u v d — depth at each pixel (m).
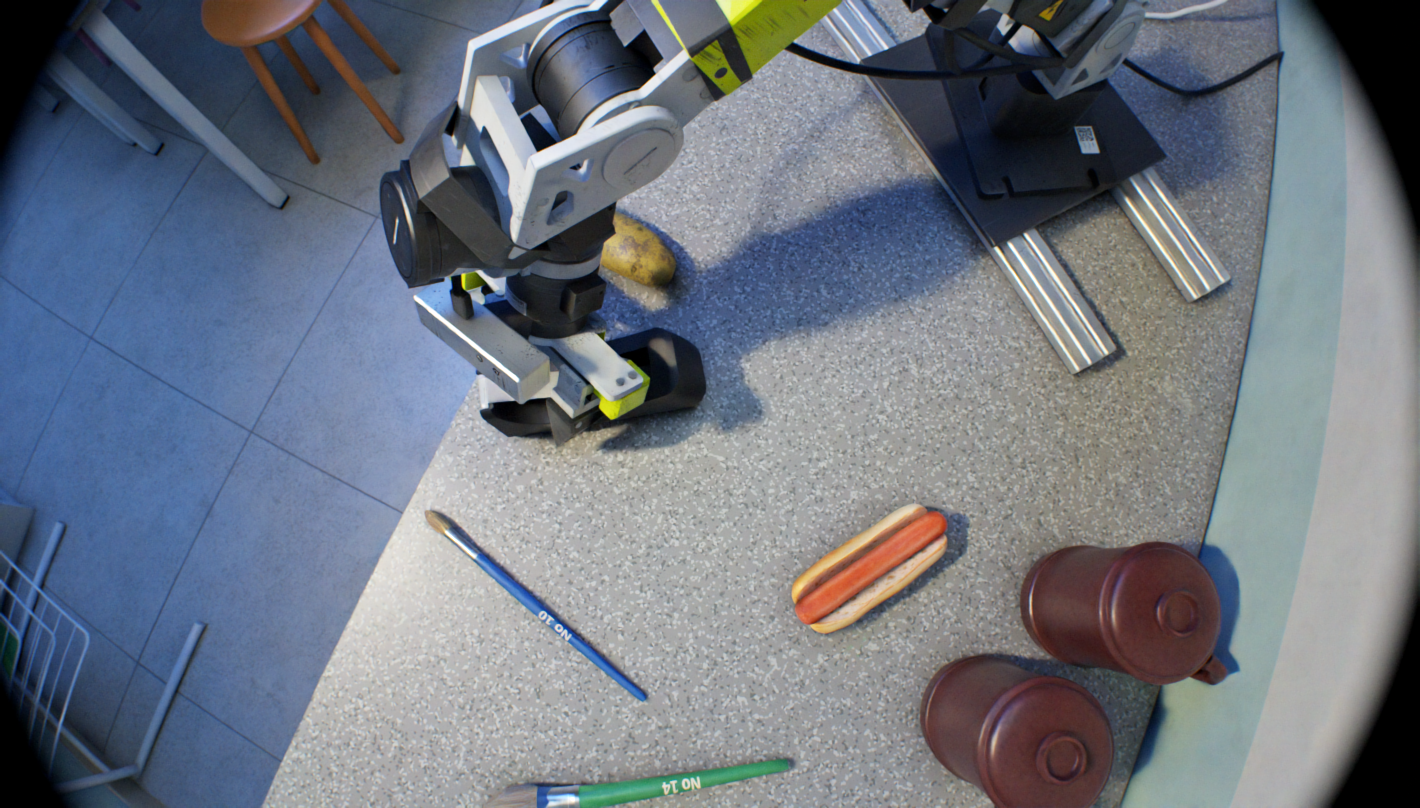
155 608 1.341
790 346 0.526
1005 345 0.526
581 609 0.481
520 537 0.493
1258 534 0.438
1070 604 0.411
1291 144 0.553
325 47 1.284
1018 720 0.353
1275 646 0.379
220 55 1.681
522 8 1.694
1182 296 0.536
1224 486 0.498
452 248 0.310
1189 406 0.514
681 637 0.476
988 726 0.359
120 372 1.467
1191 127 0.577
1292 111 0.563
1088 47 0.395
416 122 1.612
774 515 0.496
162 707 1.271
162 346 1.481
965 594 0.482
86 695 1.292
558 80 0.277
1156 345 0.526
